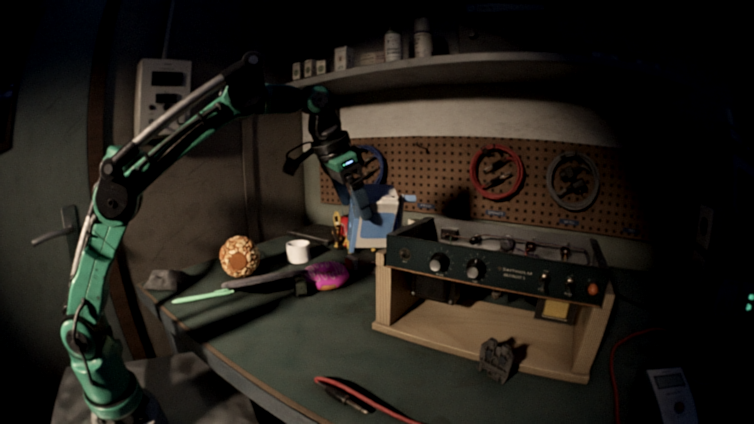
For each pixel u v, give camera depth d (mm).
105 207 256
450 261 396
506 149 749
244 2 818
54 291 465
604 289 281
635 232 608
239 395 470
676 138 482
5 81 559
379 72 716
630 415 214
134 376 344
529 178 762
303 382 361
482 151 784
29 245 395
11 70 548
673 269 531
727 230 244
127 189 268
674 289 473
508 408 293
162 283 599
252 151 989
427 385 352
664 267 573
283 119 1092
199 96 277
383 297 470
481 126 821
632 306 456
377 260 461
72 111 457
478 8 568
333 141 413
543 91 695
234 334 462
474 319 480
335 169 419
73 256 518
